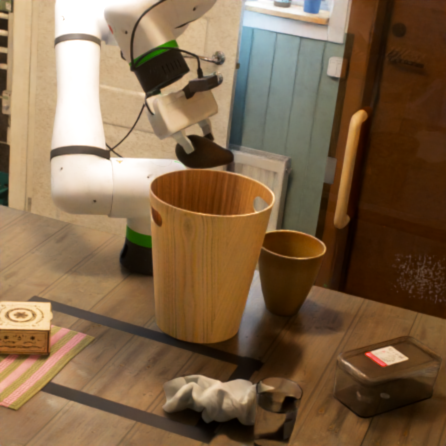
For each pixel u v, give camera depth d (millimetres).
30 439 1700
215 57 3534
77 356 1960
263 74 3846
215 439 1756
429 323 2246
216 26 3529
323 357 2057
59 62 2302
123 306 2168
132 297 2211
